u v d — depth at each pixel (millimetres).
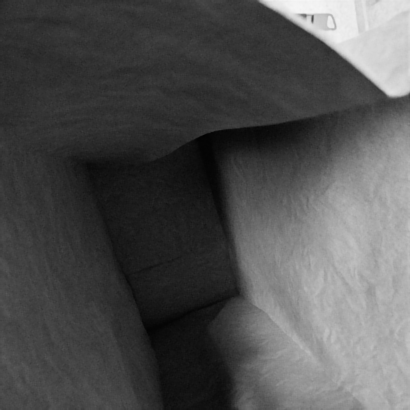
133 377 191
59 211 151
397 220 119
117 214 355
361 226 146
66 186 179
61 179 170
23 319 67
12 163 98
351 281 162
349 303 169
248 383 227
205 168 388
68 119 84
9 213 84
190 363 283
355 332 172
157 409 213
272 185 225
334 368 211
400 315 129
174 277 382
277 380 231
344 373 196
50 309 95
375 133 120
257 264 314
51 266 119
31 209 110
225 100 58
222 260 402
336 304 185
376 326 153
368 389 169
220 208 381
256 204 271
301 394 210
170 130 129
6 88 51
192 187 382
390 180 118
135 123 114
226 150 294
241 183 294
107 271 251
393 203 120
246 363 255
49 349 80
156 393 235
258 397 209
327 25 441
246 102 58
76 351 105
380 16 502
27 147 117
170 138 148
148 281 373
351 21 457
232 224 358
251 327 318
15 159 102
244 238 326
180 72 50
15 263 73
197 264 391
